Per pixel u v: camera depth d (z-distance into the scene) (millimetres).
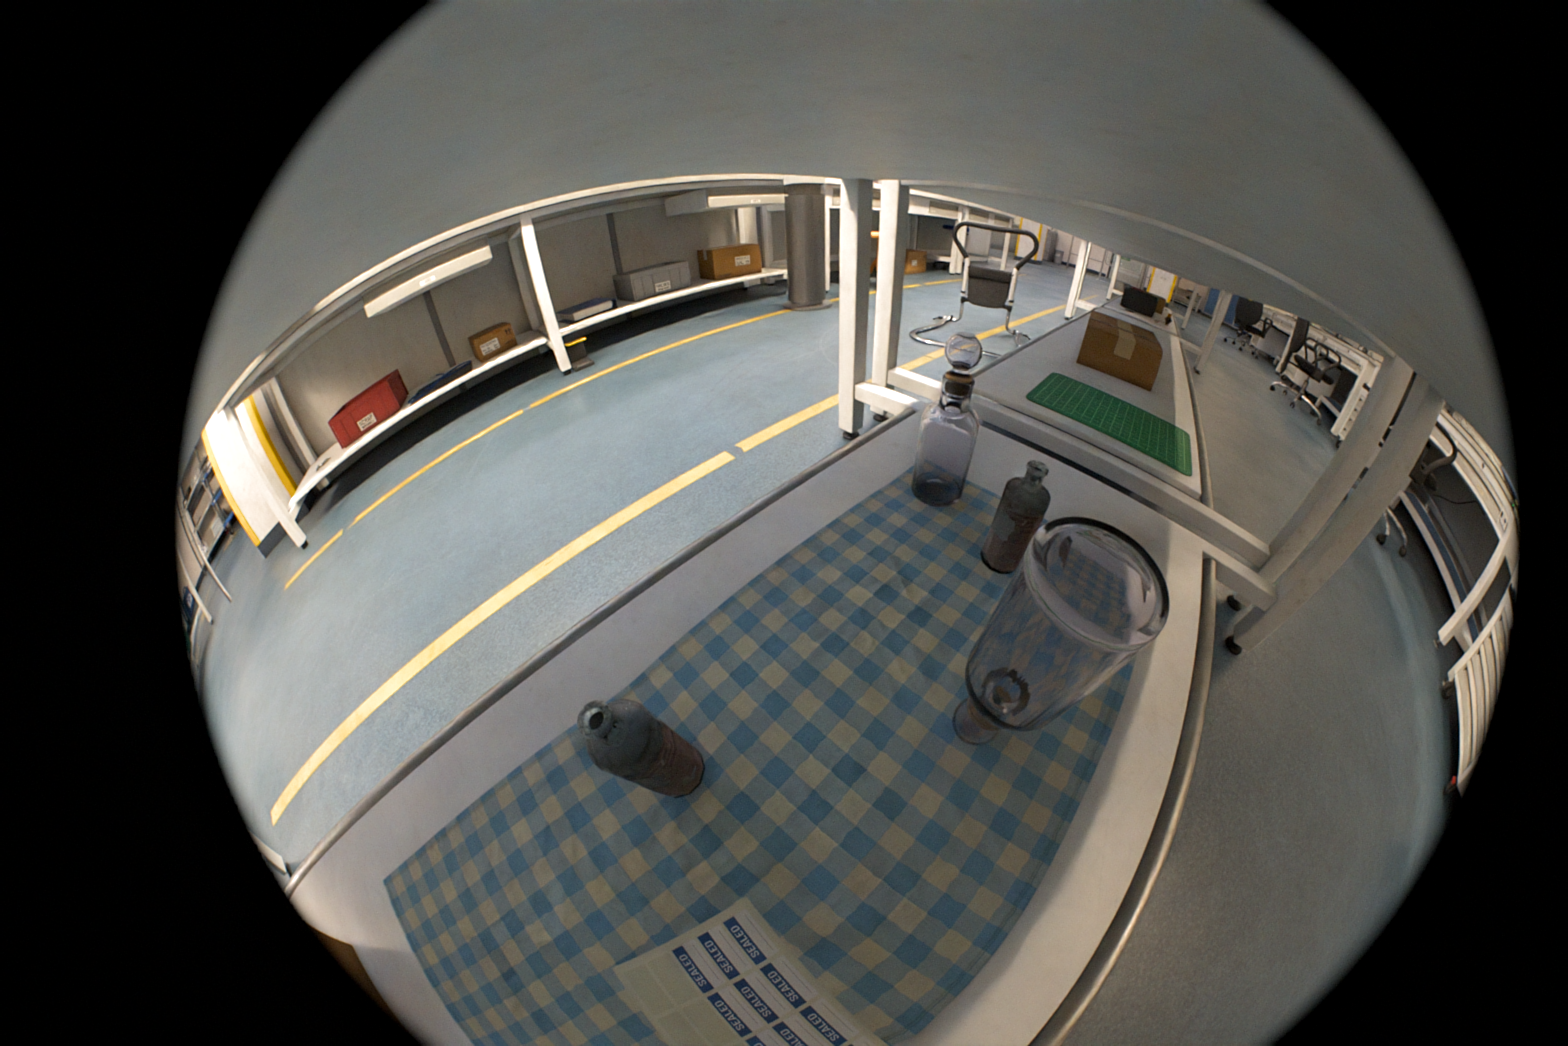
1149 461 693
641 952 170
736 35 69
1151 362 961
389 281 654
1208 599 460
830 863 247
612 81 82
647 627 406
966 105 144
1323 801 266
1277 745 387
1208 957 174
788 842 256
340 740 293
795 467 946
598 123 126
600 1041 90
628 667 368
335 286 120
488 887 169
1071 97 98
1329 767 307
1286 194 75
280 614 405
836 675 375
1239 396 1805
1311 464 1225
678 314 2220
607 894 202
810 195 1664
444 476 951
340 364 824
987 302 1861
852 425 995
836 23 66
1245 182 95
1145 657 376
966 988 162
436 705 434
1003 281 1733
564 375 1522
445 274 839
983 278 1780
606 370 1513
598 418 1166
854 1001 158
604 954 160
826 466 678
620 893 205
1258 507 902
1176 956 200
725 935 194
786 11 56
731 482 901
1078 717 332
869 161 384
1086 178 263
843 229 671
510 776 258
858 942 194
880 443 685
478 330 1470
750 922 205
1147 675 359
